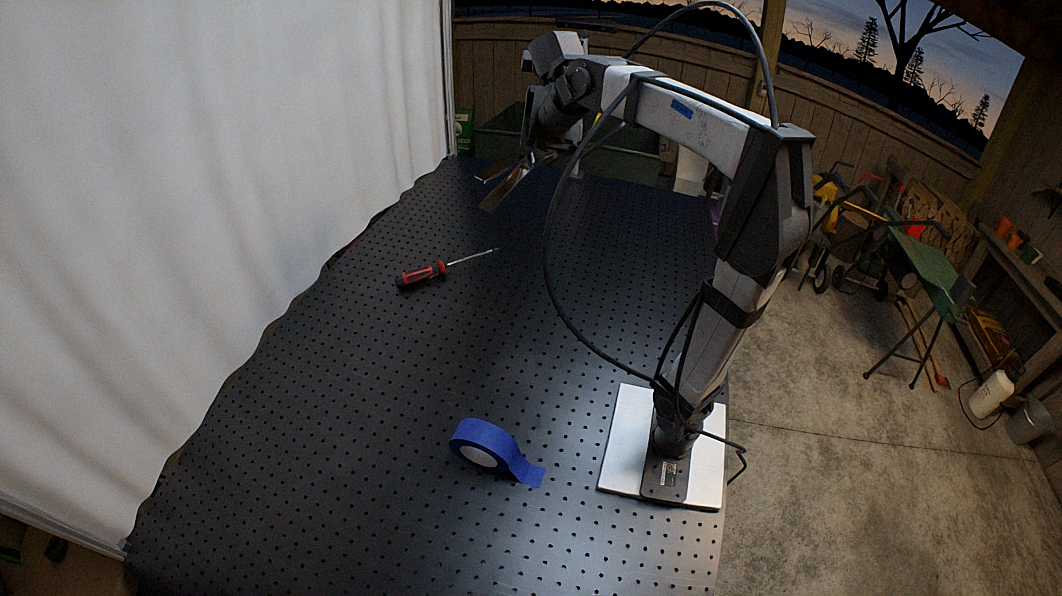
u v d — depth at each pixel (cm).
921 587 69.4
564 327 75.3
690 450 52.4
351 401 61.2
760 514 113.0
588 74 38.1
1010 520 71.3
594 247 95.0
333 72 69.8
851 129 217.0
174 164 40.6
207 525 39.7
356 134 86.8
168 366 46.1
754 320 35.0
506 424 59.7
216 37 39.6
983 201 168.2
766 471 126.1
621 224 103.0
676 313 78.5
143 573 29.5
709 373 40.7
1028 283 101.4
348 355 68.4
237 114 51.0
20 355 19.4
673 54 238.8
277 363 65.7
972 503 86.4
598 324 76.0
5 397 17.1
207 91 42.3
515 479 52.8
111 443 33.6
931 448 116.1
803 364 165.7
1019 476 85.0
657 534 45.9
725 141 28.6
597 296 81.9
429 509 48.6
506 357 69.7
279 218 68.7
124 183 33.2
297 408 59.0
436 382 65.2
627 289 83.7
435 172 125.1
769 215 26.2
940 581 67.6
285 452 52.6
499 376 66.6
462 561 43.2
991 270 159.3
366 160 94.3
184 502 41.3
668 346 43.3
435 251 92.3
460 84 310.3
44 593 27.5
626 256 92.4
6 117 13.5
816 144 239.6
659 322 76.6
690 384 43.3
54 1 13.7
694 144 32.1
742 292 32.7
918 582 71.5
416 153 117.0
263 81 52.5
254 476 48.2
